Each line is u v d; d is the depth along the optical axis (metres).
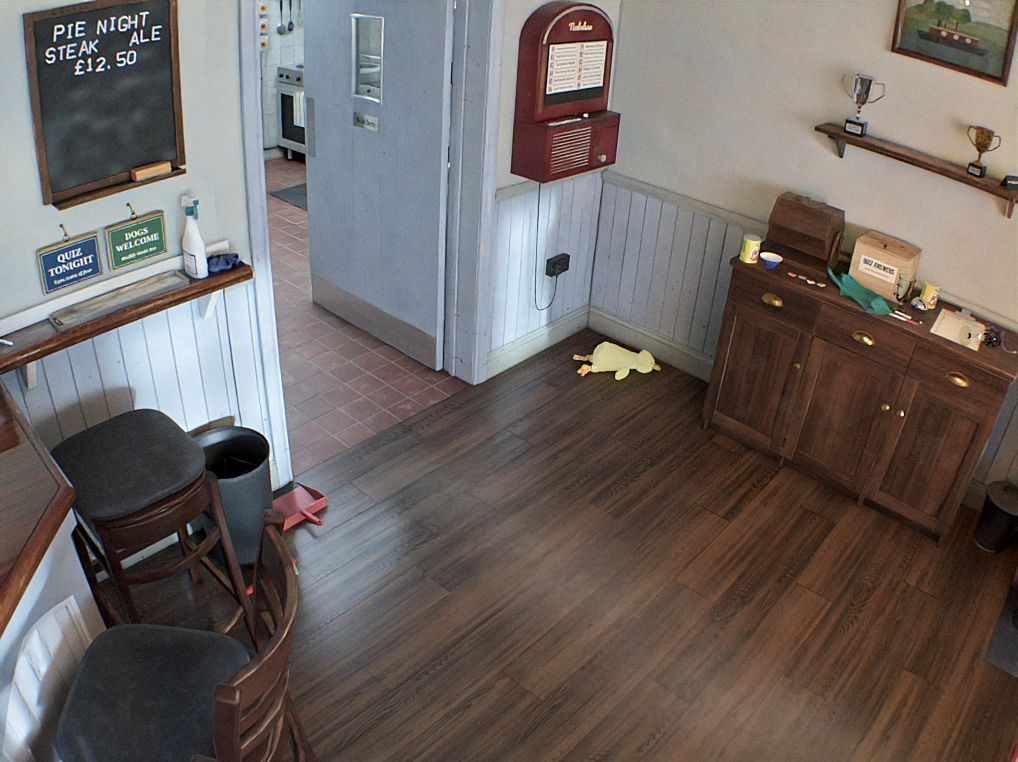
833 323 3.097
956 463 2.903
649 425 3.795
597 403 3.934
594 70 3.554
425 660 2.532
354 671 2.466
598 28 3.452
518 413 3.820
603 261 4.384
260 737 1.293
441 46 3.260
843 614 2.765
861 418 3.158
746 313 3.371
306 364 4.087
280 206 6.100
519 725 2.329
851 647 2.621
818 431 3.328
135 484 1.987
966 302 3.048
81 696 1.391
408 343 4.171
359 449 3.499
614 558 3.006
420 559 2.942
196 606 2.630
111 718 1.353
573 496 3.314
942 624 2.700
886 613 2.763
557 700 2.421
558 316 4.376
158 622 2.541
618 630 2.692
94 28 1.916
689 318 4.128
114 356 2.426
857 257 3.121
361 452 3.482
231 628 2.292
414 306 4.026
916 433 2.996
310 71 3.935
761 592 2.867
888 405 3.040
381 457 3.461
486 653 2.576
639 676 2.517
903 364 2.935
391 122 3.650
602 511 3.241
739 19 3.308
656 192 3.954
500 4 3.077
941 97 2.817
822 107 3.211
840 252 3.216
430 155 3.552
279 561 1.378
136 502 1.950
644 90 3.800
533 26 3.219
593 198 4.184
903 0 2.734
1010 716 2.286
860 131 3.013
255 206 2.614
